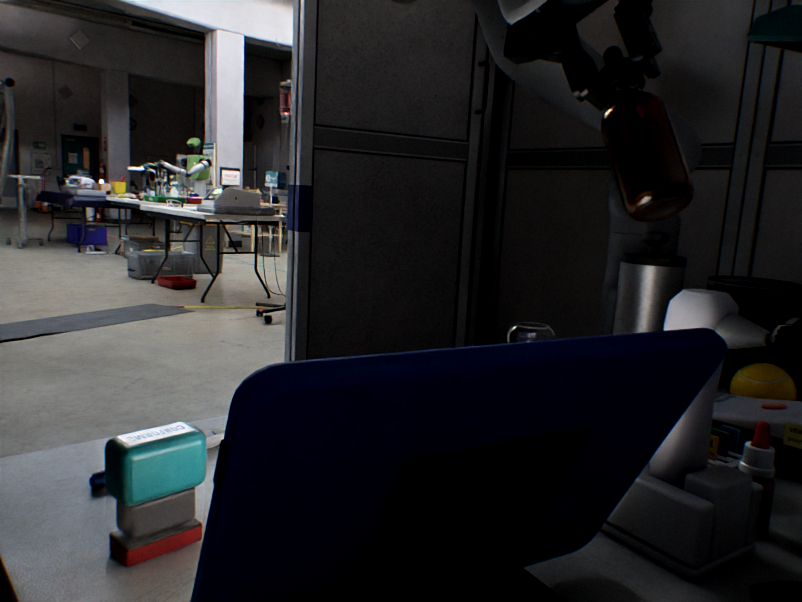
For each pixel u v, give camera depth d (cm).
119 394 300.4
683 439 42.4
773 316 82.9
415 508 28.0
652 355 29.6
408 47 162.2
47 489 47.3
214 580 25.6
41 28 1326.7
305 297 159.2
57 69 1837.2
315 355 163.7
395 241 169.2
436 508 28.8
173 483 39.2
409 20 161.2
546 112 187.0
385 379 22.6
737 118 147.8
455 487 28.4
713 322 40.6
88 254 846.2
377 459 25.3
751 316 83.5
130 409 281.5
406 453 25.9
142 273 650.1
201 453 40.3
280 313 518.0
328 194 158.4
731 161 148.9
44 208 1715.0
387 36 159.1
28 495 46.3
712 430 54.5
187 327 448.4
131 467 37.2
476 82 172.3
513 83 195.2
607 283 93.7
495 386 25.7
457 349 24.8
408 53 162.4
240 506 23.4
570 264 183.7
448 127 171.2
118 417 271.3
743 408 62.3
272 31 1060.4
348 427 23.2
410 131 166.1
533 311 194.6
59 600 35.1
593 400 29.9
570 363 27.0
